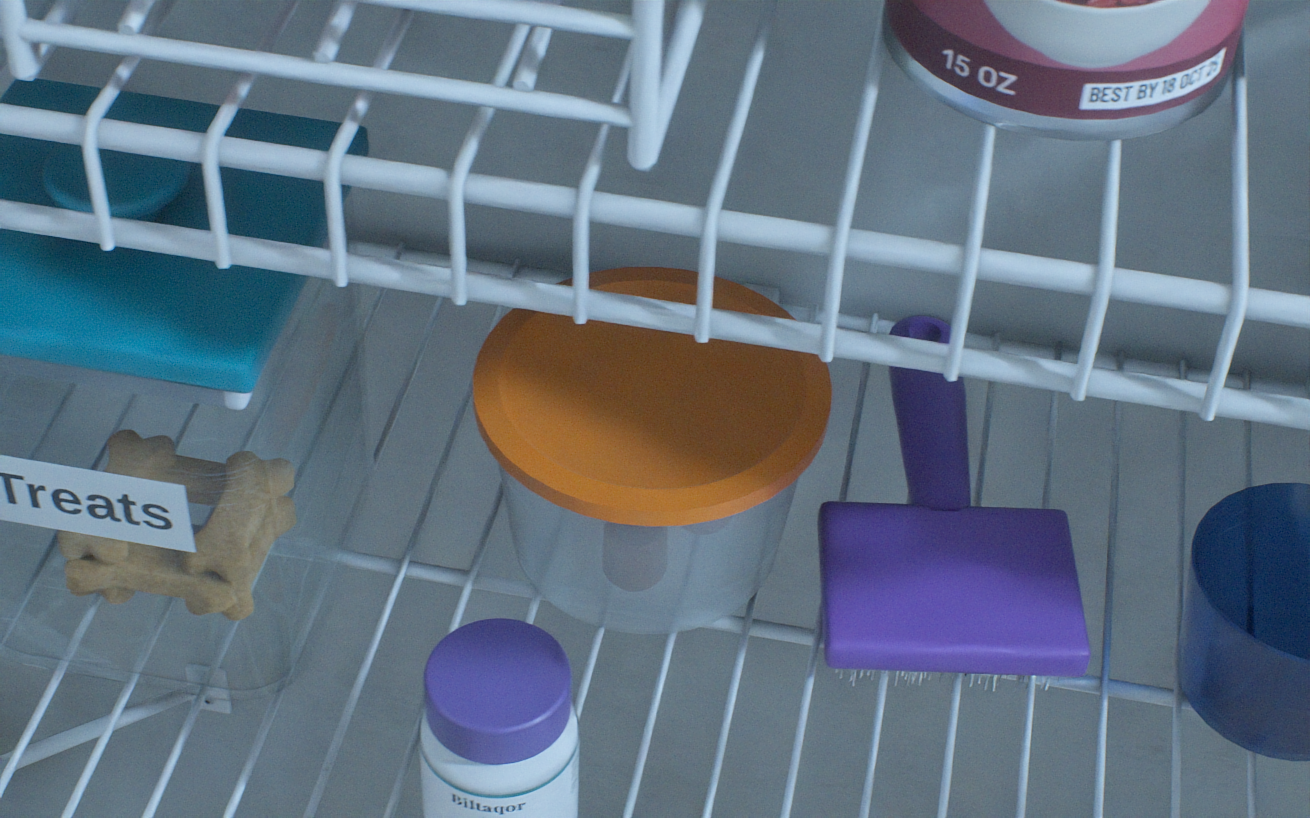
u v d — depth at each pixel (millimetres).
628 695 1092
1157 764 1049
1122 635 992
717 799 1137
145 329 616
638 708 1097
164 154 428
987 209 841
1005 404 909
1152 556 953
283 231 651
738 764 1113
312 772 1192
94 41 420
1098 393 424
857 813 1122
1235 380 865
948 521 758
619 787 1147
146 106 695
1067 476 930
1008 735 1056
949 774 713
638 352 744
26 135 432
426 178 420
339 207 426
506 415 716
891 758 1086
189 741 1194
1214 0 418
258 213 657
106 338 613
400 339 950
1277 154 799
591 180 417
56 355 617
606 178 867
